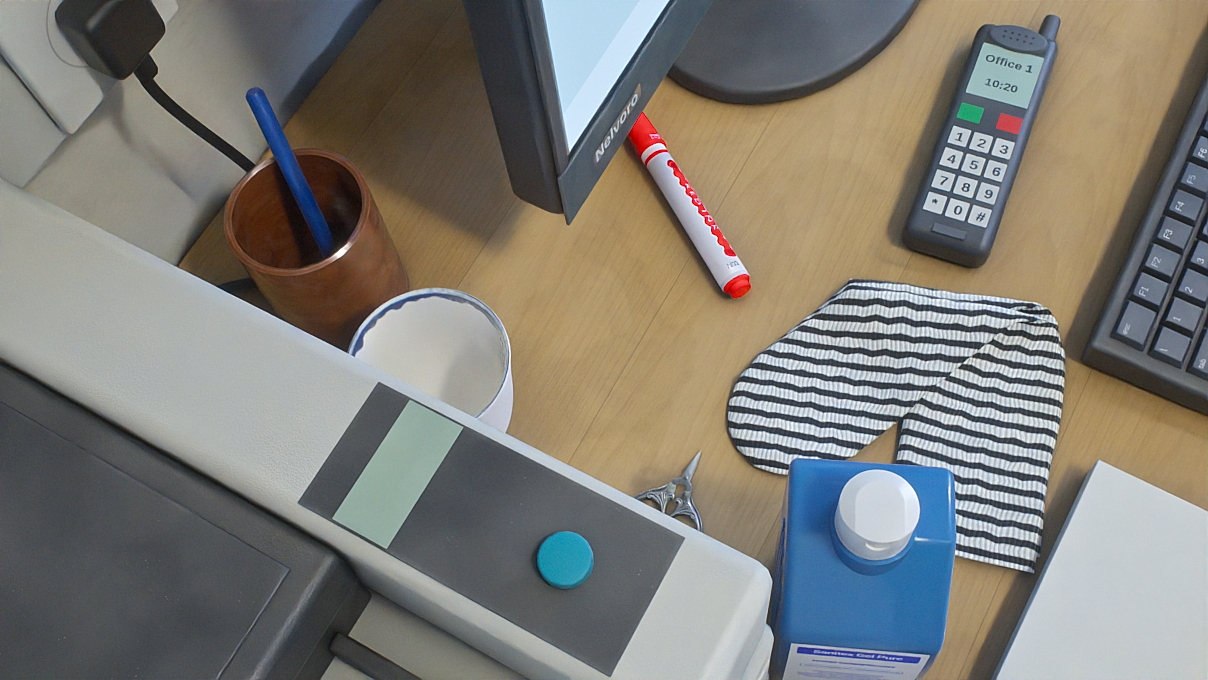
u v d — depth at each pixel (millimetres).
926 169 698
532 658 393
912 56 755
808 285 694
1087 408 647
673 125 750
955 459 635
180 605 408
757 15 756
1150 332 638
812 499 491
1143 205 696
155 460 433
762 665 456
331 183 672
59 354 451
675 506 645
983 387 651
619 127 629
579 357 688
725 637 384
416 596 412
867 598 491
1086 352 646
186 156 731
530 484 411
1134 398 647
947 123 707
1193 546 591
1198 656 569
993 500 624
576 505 407
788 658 527
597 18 549
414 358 650
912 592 488
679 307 695
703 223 698
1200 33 742
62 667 402
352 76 790
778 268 700
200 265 738
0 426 443
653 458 658
